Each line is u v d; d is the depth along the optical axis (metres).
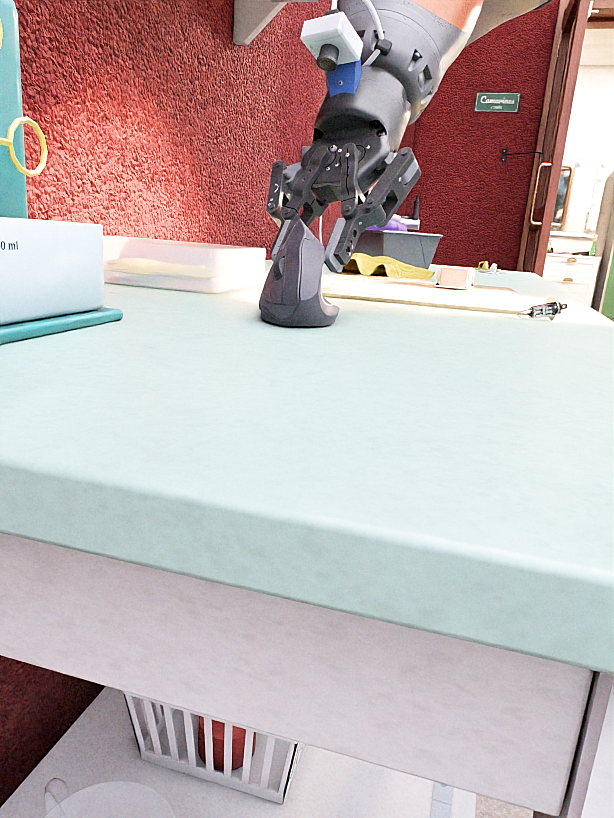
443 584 0.147
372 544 0.150
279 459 0.189
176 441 0.198
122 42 0.840
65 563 0.233
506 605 0.144
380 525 0.151
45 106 0.718
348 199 0.480
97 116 0.812
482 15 0.646
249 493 0.164
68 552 0.231
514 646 0.146
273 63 1.375
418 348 0.401
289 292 0.432
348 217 0.476
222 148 1.187
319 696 0.215
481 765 0.204
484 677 0.195
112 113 0.841
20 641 0.250
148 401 0.240
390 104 0.499
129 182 0.904
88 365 0.290
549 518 0.162
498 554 0.143
